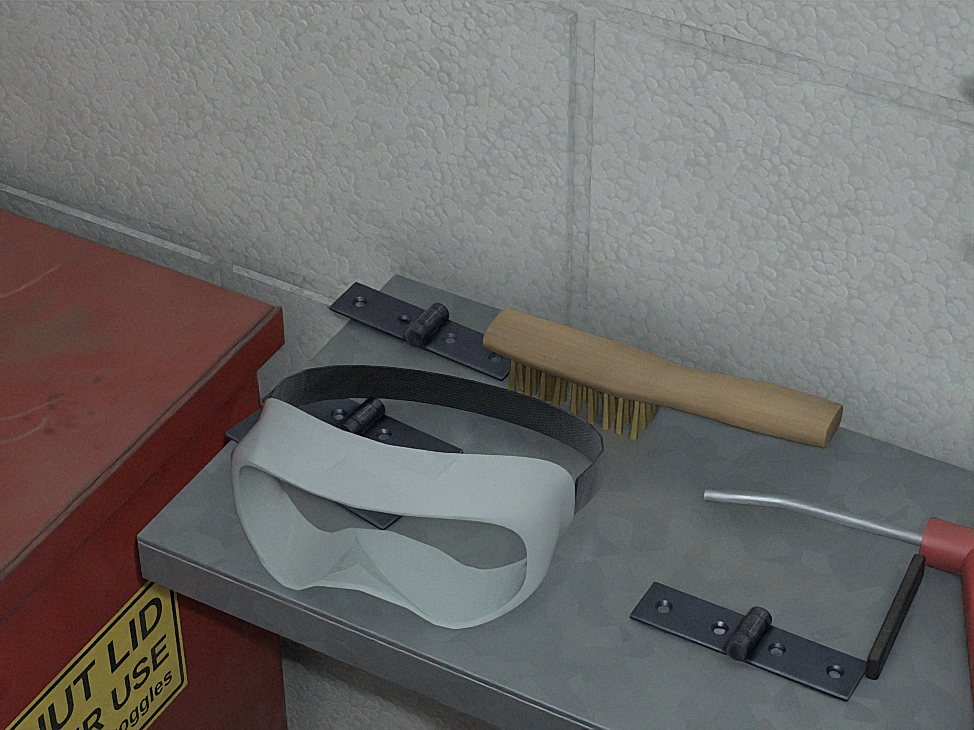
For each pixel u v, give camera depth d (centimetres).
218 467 114.6
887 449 115.4
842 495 112.8
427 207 122.8
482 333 122.2
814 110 106.9
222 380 124.5
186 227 133.3
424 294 125.4
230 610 110.5
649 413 116.8
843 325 113.1
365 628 106.1
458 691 105.1
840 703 102.3
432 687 105.9
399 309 123.5
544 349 116.0
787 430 111.0
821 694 102.7
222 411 127.3
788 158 109.1
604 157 114.7
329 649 108.2
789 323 114.7
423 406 118.2
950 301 109.0
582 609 106.9
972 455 113.5
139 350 125.0
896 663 104.2
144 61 127.3
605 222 117.0
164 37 125.5
